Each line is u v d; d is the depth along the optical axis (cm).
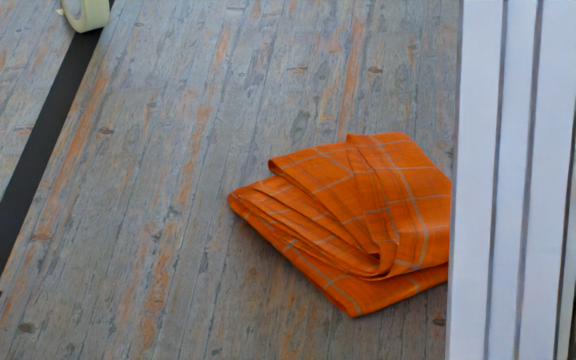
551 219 55.2
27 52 123.8
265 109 115.8
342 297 95.7
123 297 97.6
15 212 105.5
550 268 56.3
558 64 51.8
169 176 108.7
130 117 115.3
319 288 97.7
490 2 50.9
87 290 98.3
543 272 56.4
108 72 120.8
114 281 99.0
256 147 111.5
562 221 55.2
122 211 105.3
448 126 113.3
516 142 54.7
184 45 124.1
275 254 101.0
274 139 112.4
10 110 116.5
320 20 127.1
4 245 102.4
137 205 105.9
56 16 128.6
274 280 98.7
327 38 124.5
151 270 99.8
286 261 100.3
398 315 95.5
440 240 96.7
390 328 94.5
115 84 119.3
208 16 128.1
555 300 57.0
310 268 97.8
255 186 106.1
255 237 102.5
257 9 128.9
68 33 126.2
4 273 99.9
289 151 111.0
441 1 129.3
